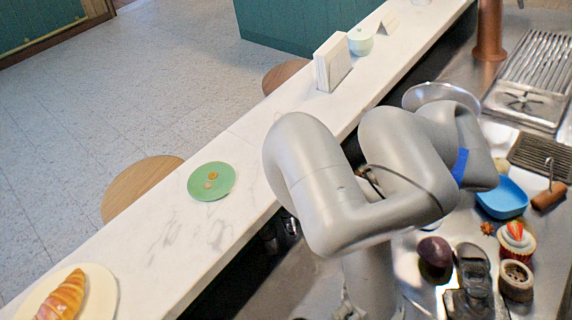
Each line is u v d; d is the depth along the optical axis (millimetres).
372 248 710
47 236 2312
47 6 4835
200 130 2892
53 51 4818
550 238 881
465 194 1018
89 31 5172
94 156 2874
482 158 667
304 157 500
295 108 1152
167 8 5348
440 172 478
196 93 3341
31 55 4803
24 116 3581
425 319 793
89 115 3374
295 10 3343
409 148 497
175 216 896
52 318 690
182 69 3759
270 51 3724
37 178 2786
